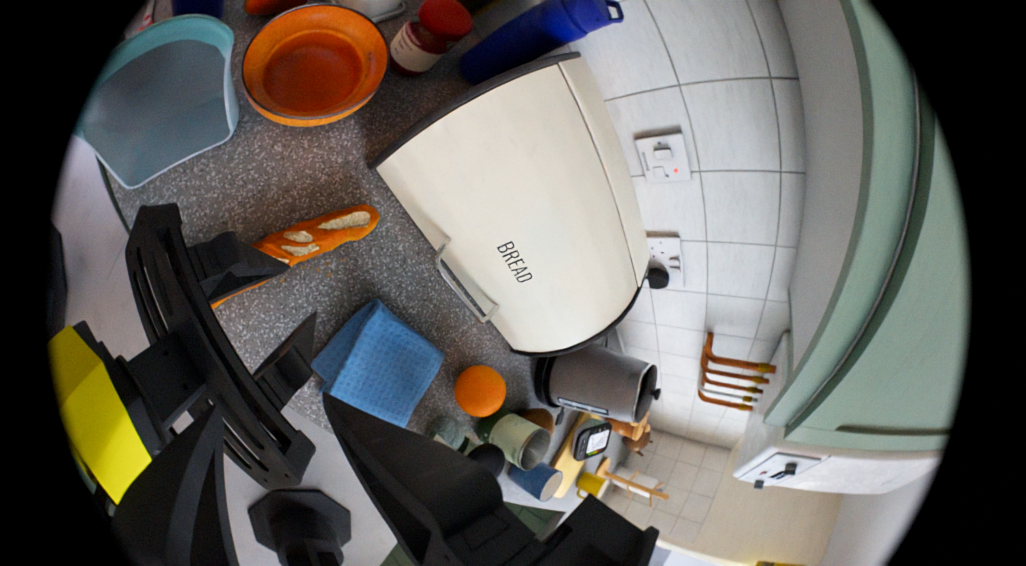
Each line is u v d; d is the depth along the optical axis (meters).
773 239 0.325
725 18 0.139
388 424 0.073
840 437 0.128
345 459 0.348
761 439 0.368
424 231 0.325
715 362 0.534
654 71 0.272
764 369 0.434
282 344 0.134
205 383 0.059
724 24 0.147
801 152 0.195
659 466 1.172
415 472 0.053
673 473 1.098
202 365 0.057
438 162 0.244
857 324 0.090
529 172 0.257
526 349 0.447
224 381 0.061
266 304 0.208
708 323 0.573
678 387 0.874
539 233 0.297
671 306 0.620
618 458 1.150
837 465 0.167
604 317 0.394
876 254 0.056
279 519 0.224
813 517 0.369
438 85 0.317
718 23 0.152
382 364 0.295
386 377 0.299
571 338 0.405
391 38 0.246
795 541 0.358
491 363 0.451
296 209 0.222
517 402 0.511
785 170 0.236
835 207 0.135
